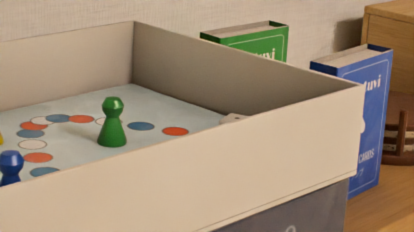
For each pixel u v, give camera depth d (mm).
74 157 508
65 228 390
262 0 752
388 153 682
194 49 603
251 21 749
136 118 574
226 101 592
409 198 624
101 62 627
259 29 664
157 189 423
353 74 584
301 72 547
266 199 482
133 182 411
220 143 446
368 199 619
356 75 587
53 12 606
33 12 595
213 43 591
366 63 593
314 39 815
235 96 586
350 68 579
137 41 639
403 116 669
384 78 616
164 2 675
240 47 638
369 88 603
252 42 645
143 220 422
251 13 746
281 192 490
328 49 833
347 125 517
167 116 580
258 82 571
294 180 495
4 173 438
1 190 362
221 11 721
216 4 715
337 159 518
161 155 420
